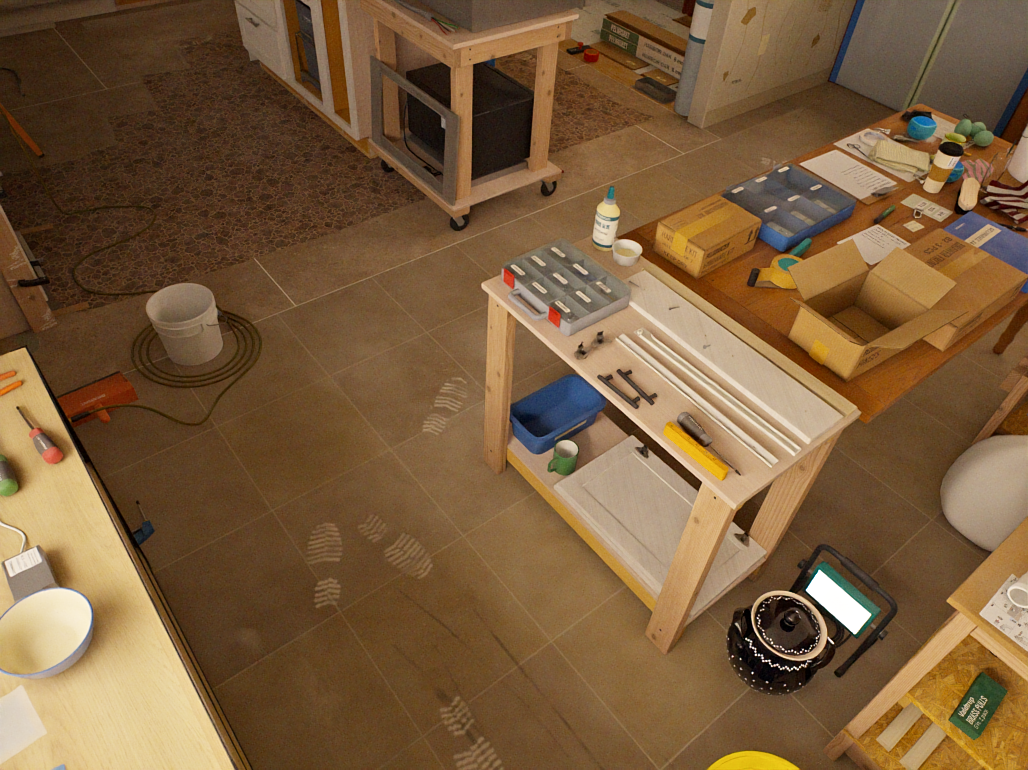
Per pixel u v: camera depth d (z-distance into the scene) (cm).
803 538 257.3
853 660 225.9
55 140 407.6
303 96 430.4
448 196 353.0
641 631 230.3
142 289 326.7
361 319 321.7
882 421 297.8
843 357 198.3
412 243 361.5
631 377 192.1
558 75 500.6
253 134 423.9
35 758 112.0
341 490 260.0
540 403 266.9
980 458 247.5
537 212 386.2
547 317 204.2
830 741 210.8
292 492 258.2
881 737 193.7
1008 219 263.1
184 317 304.6
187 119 431.3
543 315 202.6
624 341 200.6
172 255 344.3
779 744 209.4
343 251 354.0
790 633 201.8
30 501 142.7
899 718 197.4
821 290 205.8
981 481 245.7
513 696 214.4
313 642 222.0
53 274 330.2
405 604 232.0
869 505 268.7
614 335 202.8
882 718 199.0
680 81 461.5
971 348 331.7
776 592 211.8
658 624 220.4
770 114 479.1
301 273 340.9
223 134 422.0
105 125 421.6
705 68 439.1
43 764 111.5
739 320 216.5
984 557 256.2
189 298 299.7
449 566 242.0
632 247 227.8
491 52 313.7
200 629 222.7
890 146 289.9
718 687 219.6
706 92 445.7
